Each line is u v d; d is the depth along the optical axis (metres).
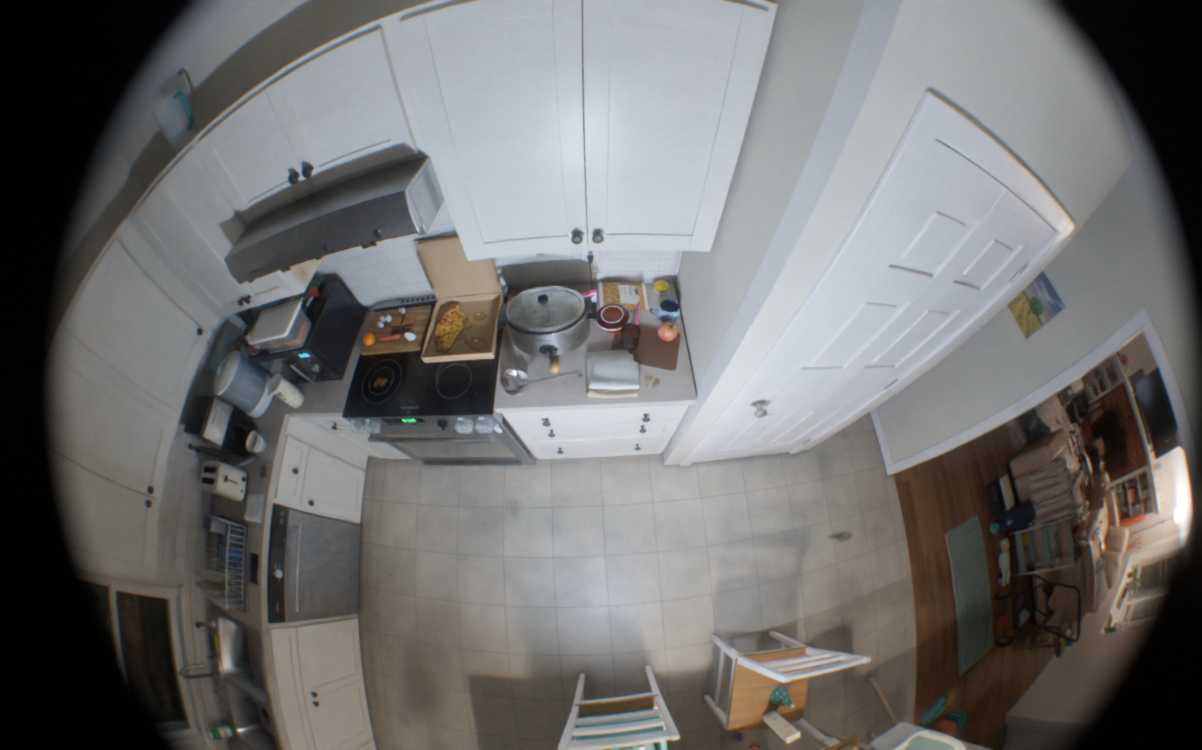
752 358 0.946
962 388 1.408
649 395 1.284
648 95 0.560
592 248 0.960
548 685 1.427
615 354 1.342
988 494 1.942
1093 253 0.417
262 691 0.531
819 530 1.900
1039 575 1.349
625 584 1.744
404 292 1.409
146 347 0.420
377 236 0.614
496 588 1.681
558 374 1.233
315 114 0.405
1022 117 0.182
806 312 0.727
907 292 0.671
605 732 0.816
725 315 0.967
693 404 1.372
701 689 1.441
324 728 0.685
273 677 0.581
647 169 0.738
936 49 0.172
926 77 0.218
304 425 1.301
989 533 1.784
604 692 1.427
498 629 1.566
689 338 1.385
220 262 0.612
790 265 0.609
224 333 1.036
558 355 1.322
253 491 0.945
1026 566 1.457
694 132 0.644
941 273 0.593
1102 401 1.893
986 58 0.137
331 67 0.323
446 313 1.401
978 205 0.391
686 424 1.499
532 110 0.569
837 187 0.434
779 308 0.737
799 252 0.576
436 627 1.521
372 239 0.624
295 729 0.516
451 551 1.755
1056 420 2.376
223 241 0.559
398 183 0.569
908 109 0.276
